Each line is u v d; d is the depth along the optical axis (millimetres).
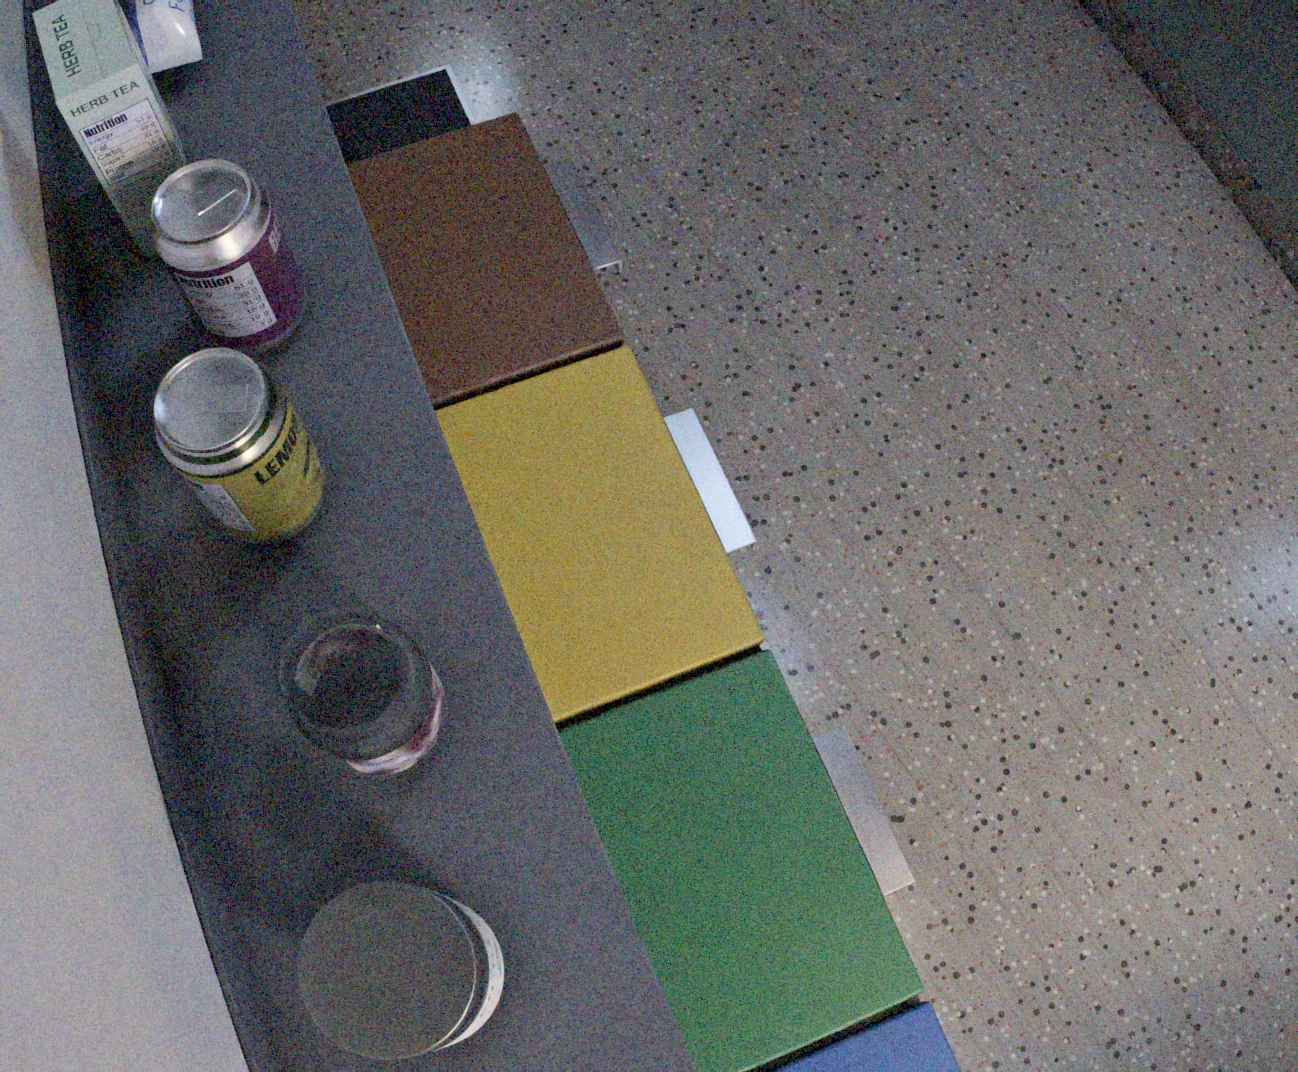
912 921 1728
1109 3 2381
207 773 557
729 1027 950
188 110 717
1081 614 1919
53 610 458
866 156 2276
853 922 985
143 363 644
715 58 2369
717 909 987
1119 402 2076
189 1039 419
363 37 2383
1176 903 1737
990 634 1904
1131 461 2031
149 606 589
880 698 1860
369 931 425
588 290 1219
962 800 1799
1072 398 2076
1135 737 1840
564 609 1087
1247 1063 1635
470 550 604
